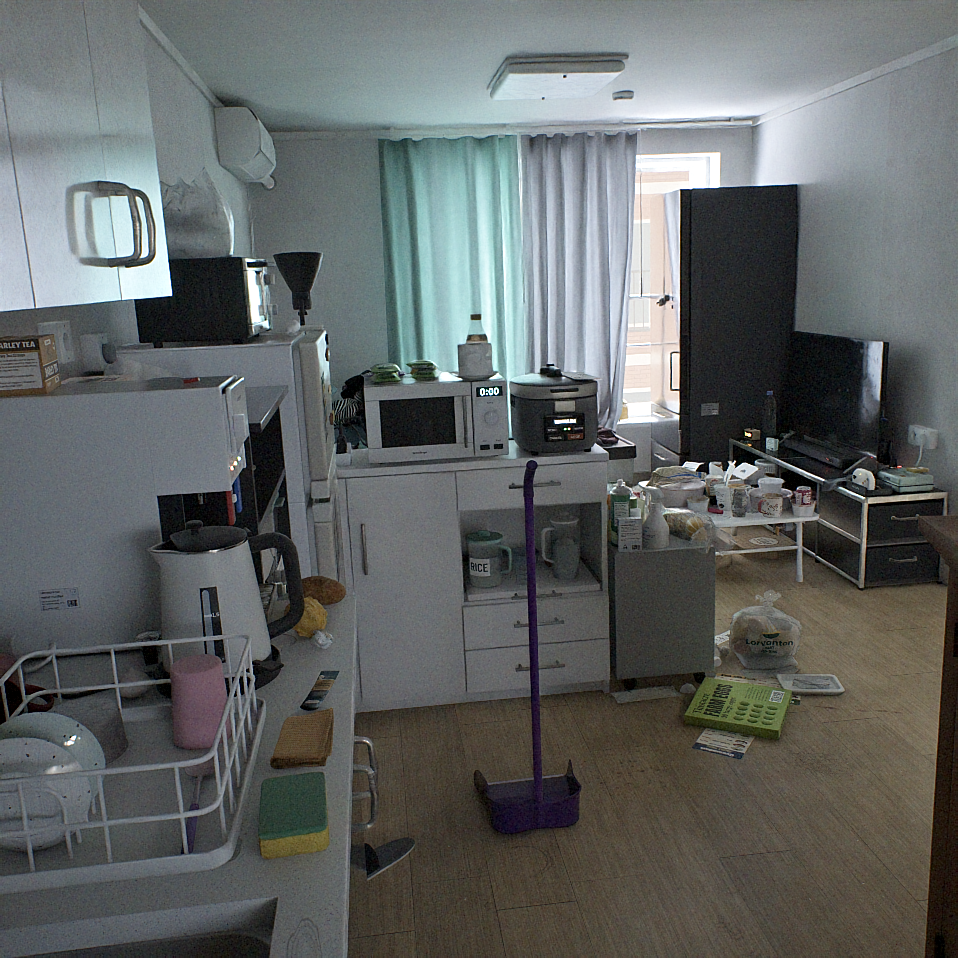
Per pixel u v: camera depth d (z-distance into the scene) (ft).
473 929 6.949
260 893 2.975
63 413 4.670
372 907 7.238
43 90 3.311
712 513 14.102
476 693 10.586
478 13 10.480
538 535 11.297
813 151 16.846
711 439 18.232
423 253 18.942
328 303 19.082
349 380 17.903
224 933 2.959
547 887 7.380
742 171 19.527
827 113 16.267
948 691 5.294
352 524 9.833
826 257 16.617
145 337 7.290
